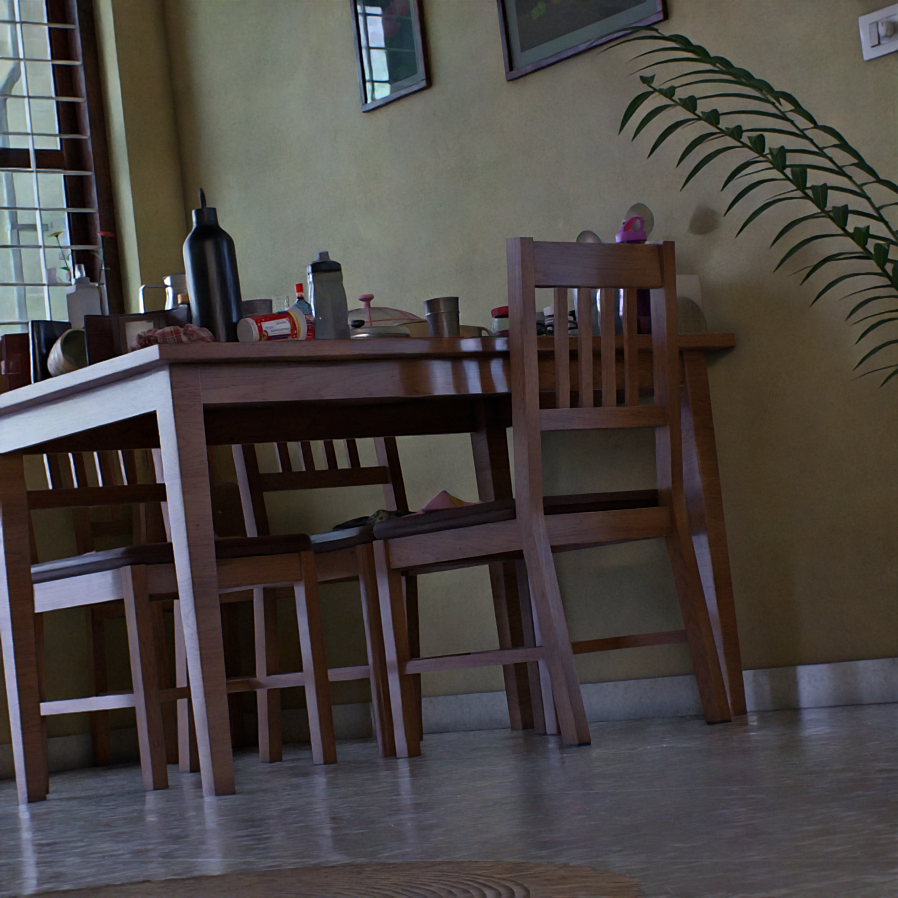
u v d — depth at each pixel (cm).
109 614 600.5
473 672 565.2
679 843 230.9
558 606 439.5
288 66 614.4
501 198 550.6
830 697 476.3
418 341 442.4
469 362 455.6
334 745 480.6
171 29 656.9
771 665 489.8
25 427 456.7
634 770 348.6
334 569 492.4
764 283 487.2
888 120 460.1
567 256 450.1
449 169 565.0
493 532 449.5
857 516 470.1
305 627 481.4
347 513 601.9
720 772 323.2
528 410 441.4
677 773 331.1
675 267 467.3
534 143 540.9
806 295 478.4
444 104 565.5
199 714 412.2
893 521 463.0
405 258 579.4
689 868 207.4
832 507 475.1
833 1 469.8
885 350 462.9
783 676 486.0
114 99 650.6
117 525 619.3
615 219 521.0
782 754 346.0
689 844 228.8
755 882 191.4
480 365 457.1
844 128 468.9
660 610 514.7
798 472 481.9
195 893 229.4
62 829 365.8
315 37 604.8
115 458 631.7
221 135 639.7
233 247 433.5
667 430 465.9
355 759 485.5
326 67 601.6
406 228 578.7
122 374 422.6
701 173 500.0
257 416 506.9
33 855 316.7
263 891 223.8
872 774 289.2
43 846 332.1
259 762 524.0
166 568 462.0
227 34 635.6
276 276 622.2
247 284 632.8
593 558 530.8
